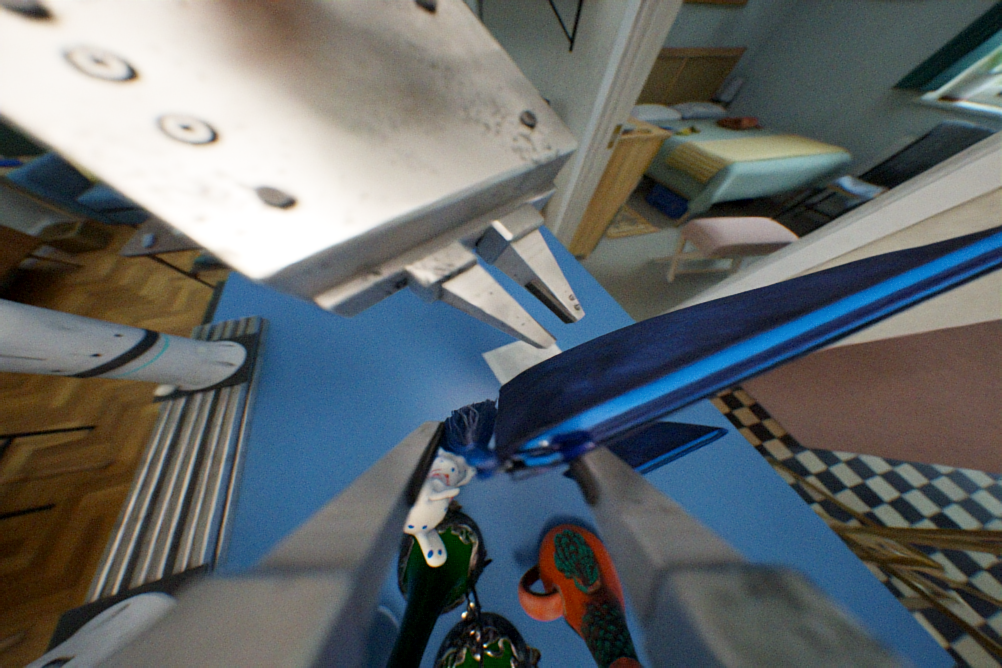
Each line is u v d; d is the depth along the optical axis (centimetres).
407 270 6.0
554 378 9.9
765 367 6.1
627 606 34.0
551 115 7.0
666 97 237.4
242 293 67.8
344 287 5.7
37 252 171.9
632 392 5.9
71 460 99.5
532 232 8.1
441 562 20.4
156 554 33.5
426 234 6.2
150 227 133.6
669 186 206.6
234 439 43.3
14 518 88.3
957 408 68.4
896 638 32.7
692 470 44.1
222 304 65.3
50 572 80.3
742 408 118.4
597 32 66.3
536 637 32.1
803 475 101.8
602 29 64.6
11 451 100.9
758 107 235.0
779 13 199.7
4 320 27.0
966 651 74.4
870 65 175.2
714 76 230.8
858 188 168.1
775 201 246.3
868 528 67.4
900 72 166.1
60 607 75.9
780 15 201.2
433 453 6.7
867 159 189.6
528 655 30.6
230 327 56.4
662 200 225.1
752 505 41.2
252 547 36.8
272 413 48.6
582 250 171.4
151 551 33.7
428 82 5.5
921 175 35.5
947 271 6.4
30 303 148.1
